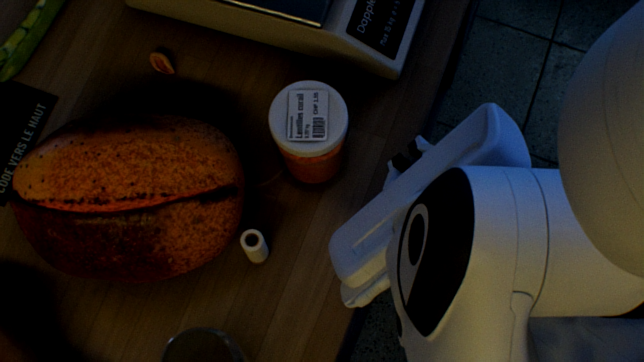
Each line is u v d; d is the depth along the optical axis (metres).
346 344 1.257
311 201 0.834
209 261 0.817
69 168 0.732
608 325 0.764
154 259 0.739
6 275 0.819
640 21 0.240
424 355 0.517
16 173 0.765
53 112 0.877
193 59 0.890
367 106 0.865
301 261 0.814
